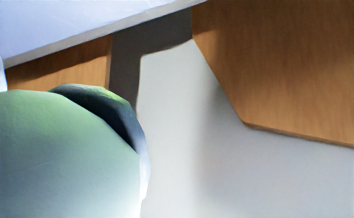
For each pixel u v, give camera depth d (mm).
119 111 87
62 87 90
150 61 696
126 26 512
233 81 614
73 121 80
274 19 634
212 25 658
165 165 608
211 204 565
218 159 590
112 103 87
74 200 75
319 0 626
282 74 599
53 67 641
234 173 575
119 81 695
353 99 560
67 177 75
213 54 639
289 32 620
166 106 650
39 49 525
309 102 574
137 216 83
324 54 593
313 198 533
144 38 720
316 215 523
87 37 518
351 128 547
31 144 75
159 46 704
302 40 610
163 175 602
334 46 594
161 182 598
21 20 508
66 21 508
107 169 78
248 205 551
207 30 657
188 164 599
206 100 635
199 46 650
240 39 636
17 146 75
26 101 80
